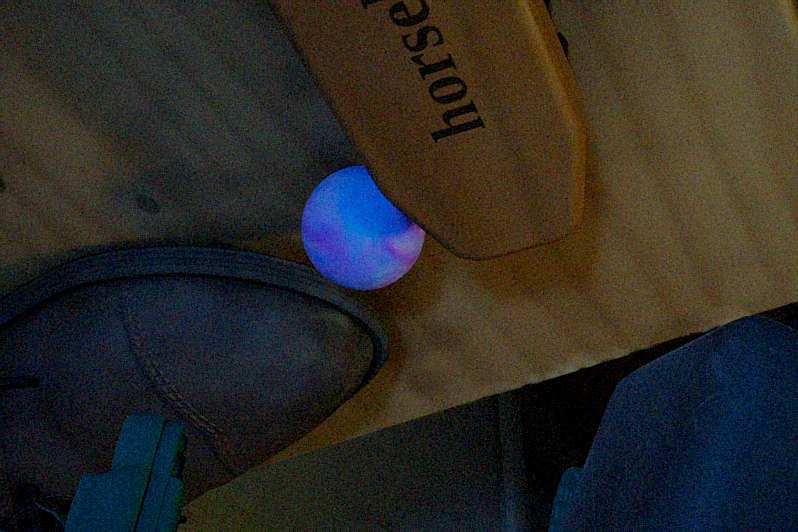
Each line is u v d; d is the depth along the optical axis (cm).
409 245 37.4
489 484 149.1
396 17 29.6
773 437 8.6
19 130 38.1
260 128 38.1
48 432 41.5
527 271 42.9
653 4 34.9
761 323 8.9
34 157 38.9
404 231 37.2
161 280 41.0
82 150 38.7
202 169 39.3
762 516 8.5
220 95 37.1
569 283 43.4
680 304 44.2
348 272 37.3
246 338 40.3
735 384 8.7
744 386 8.7
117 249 41.9
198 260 40.6
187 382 40.7
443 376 47.1
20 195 40.0
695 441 8.7
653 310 44.4
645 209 40.7
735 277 43.2
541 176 33.4
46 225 41.0
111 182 39.6
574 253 42.2
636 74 36.7
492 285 43.4
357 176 37.4
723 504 8.4
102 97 37.1
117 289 41.2
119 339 40.6
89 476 22.0
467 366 46.7
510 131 32.2
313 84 36.8
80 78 36.6
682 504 8.5
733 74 36.7
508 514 149.0
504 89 31.2
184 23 35.2
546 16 30.9
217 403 41.1
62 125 37.9
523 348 45.9
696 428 8.7
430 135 32.3
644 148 38.8
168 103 37.3
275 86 36.9
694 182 39.9
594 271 42.9
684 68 36.5
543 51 30.5
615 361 170.2
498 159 32.9
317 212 37.3
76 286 41.6
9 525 42.1
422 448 134.9
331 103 31.6
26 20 35.1
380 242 36.9
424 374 47.0
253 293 40.6
